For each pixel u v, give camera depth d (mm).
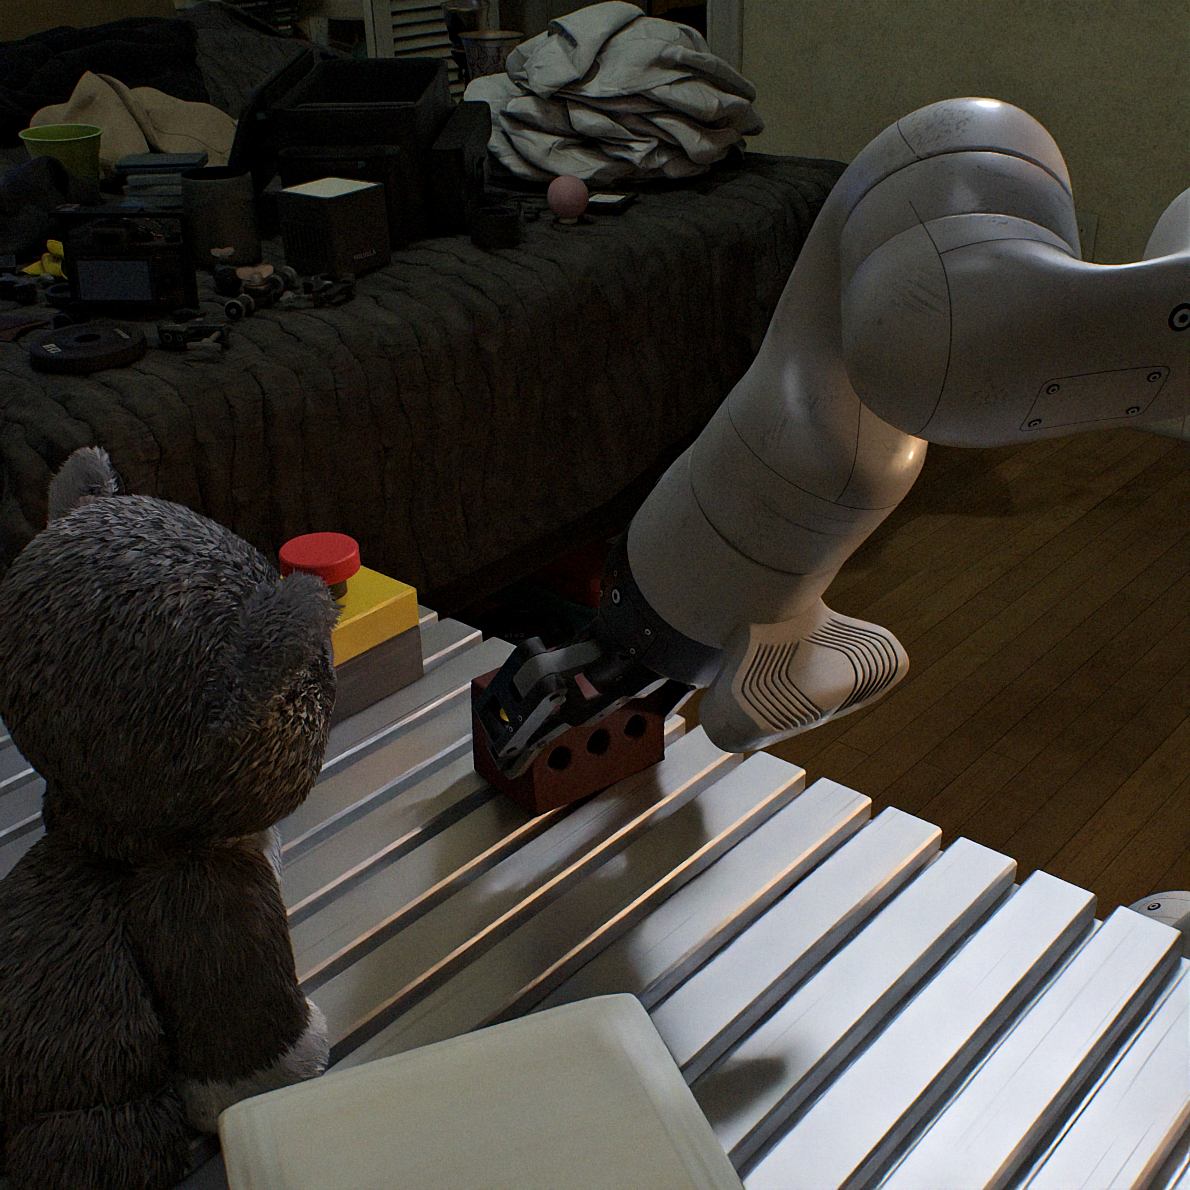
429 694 778
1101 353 414
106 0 3211
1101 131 2867
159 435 1530
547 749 668
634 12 2277
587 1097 256
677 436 2206
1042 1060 544
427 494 1837
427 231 2105
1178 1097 528
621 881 638
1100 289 403
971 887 630
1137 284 405
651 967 591
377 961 597
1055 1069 540
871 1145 511
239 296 1740
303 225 1880
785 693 534
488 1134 250
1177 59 2732
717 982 582
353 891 636
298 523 1686
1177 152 2790
